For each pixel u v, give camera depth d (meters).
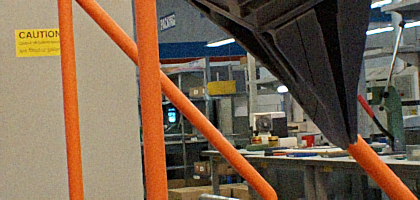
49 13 2.671
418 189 5.821
